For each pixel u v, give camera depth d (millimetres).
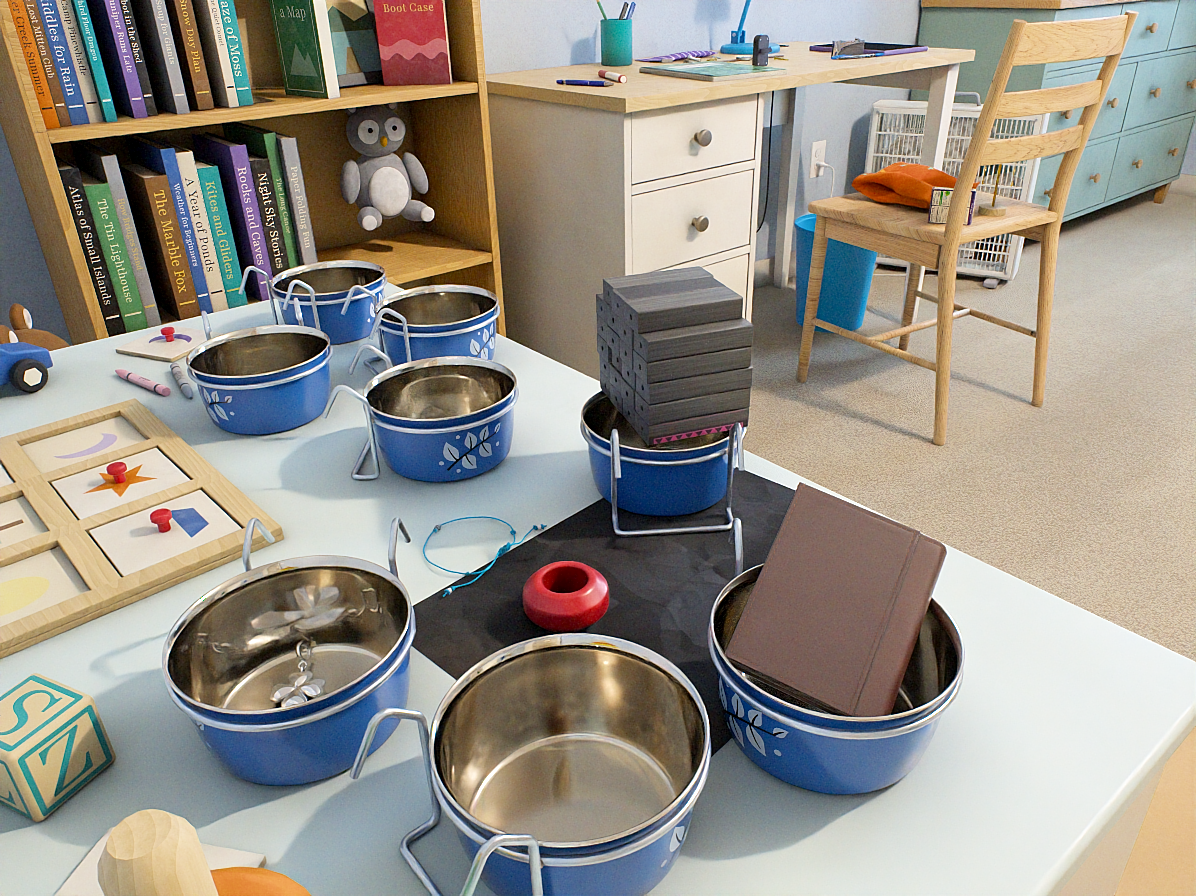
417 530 631
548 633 530
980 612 537
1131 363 2380
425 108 1938
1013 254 2891
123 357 934
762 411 2183
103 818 421
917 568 450
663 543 609
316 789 433
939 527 1721
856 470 1920
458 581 577
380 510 656
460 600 559
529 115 1907
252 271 1652
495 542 616
